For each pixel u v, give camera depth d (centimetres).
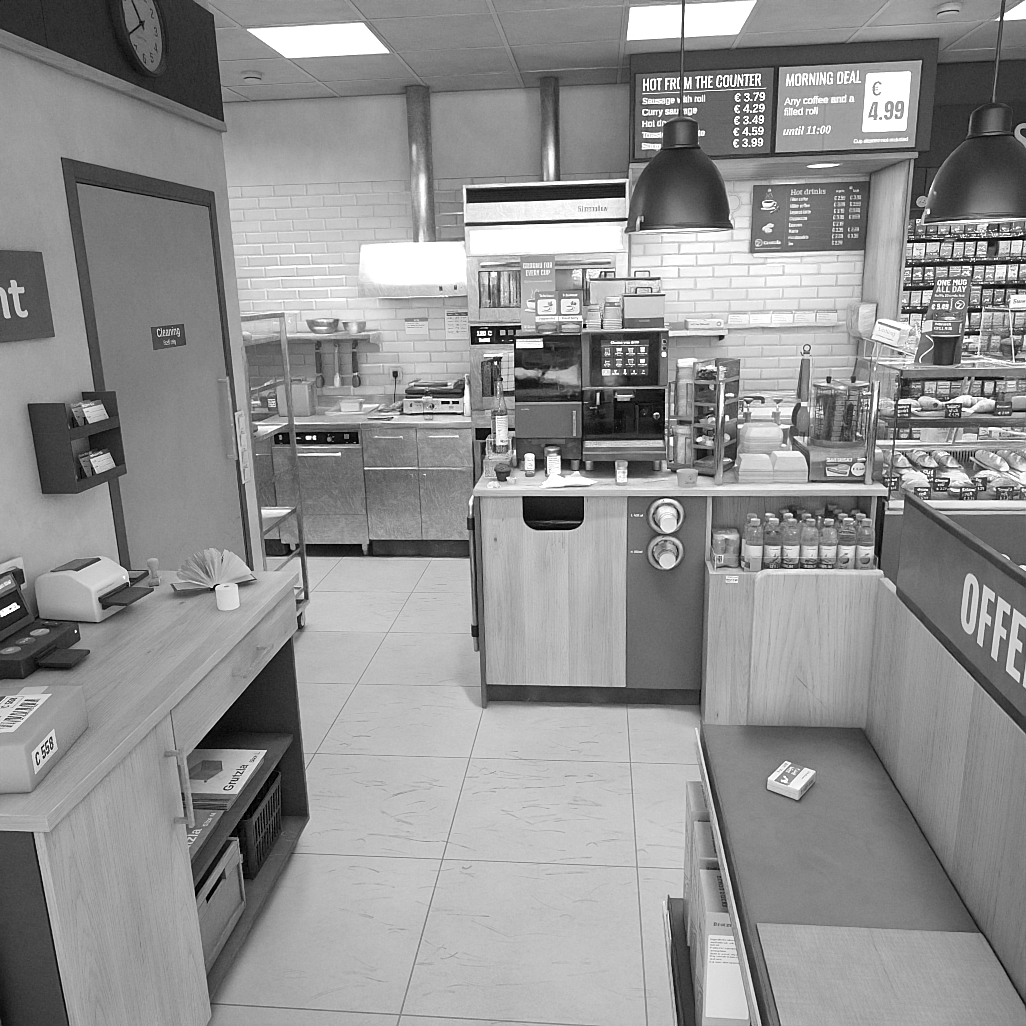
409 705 373.0
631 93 485.9
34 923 147.5
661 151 358.4
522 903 252.6
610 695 369.2
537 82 544.5
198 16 319.4
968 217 339.4
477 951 234.9
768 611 119.5
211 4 379.1
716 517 357.0
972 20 433.7
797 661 121.0
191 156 317.9
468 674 401.1
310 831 288.5
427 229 564.6
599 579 350.8
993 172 335.4
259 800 269.9
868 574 117.0
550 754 331.6
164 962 182.6
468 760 328.9
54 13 235.1
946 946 81.7
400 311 602.1
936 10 409.1
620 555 347.4
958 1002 75.4
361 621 467.6
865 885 90.7
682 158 349.6
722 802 105.7
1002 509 331.3
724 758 115.3
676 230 382.0
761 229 564.3
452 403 569.8
